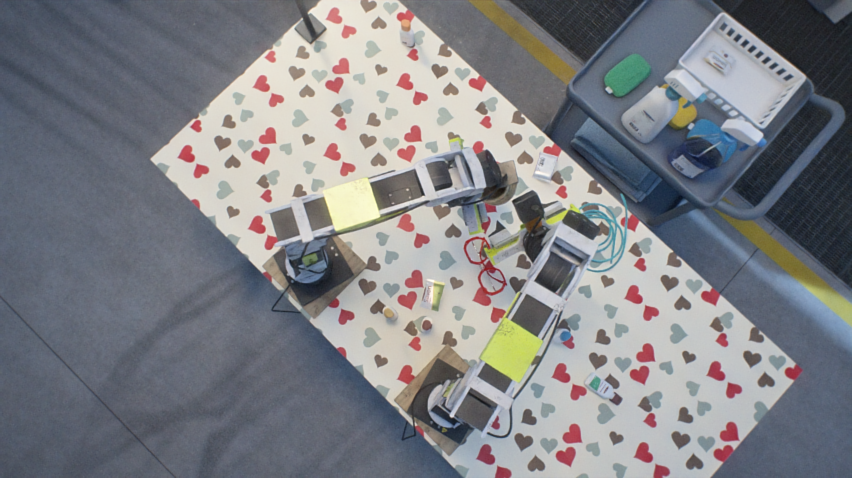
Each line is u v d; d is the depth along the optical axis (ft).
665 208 5.513
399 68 4.640
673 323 4.339
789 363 4.293
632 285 4.381
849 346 6.947
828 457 6.765
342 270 4.300
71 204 7.243
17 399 6.903
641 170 5.172
